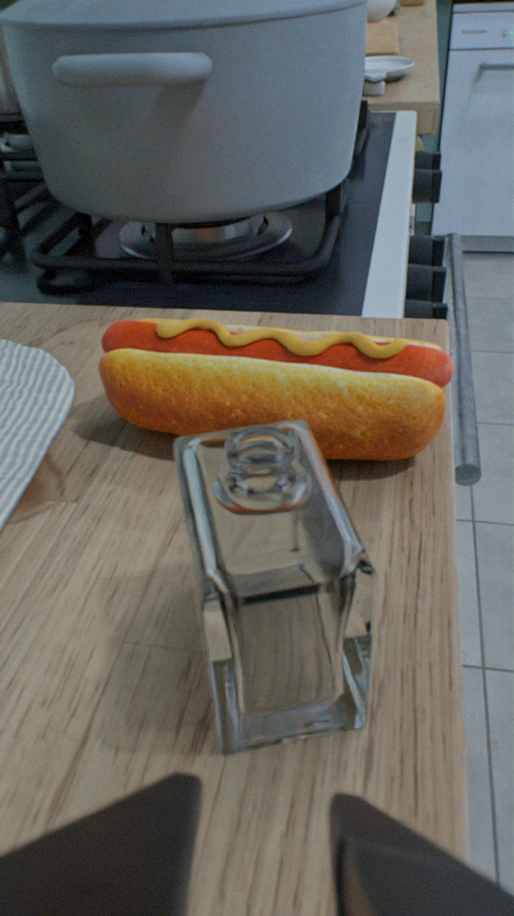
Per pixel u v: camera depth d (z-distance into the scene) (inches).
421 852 3.16
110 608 9.89
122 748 8.19
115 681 8.92
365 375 11.17
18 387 14.53
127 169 17.63
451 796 7.56
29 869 2.54
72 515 11.50
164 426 12.40
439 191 32.47
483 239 111.24
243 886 6.96
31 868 2.55
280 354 11.82
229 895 6.90
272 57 16.36
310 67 17.00
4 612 9.93
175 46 15.77
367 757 7.96
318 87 17.42
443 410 11.25
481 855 41.34
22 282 20.22
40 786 7.87
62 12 16.33
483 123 98.84
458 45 93.98
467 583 58.04
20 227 24.04
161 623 9.63
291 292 18.79
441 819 7.37
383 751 8.00
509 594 56.89
